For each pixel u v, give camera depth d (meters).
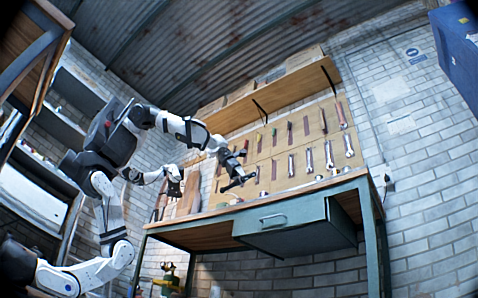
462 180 0.894
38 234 1.510
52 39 0.383
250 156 2.123
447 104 1.143
